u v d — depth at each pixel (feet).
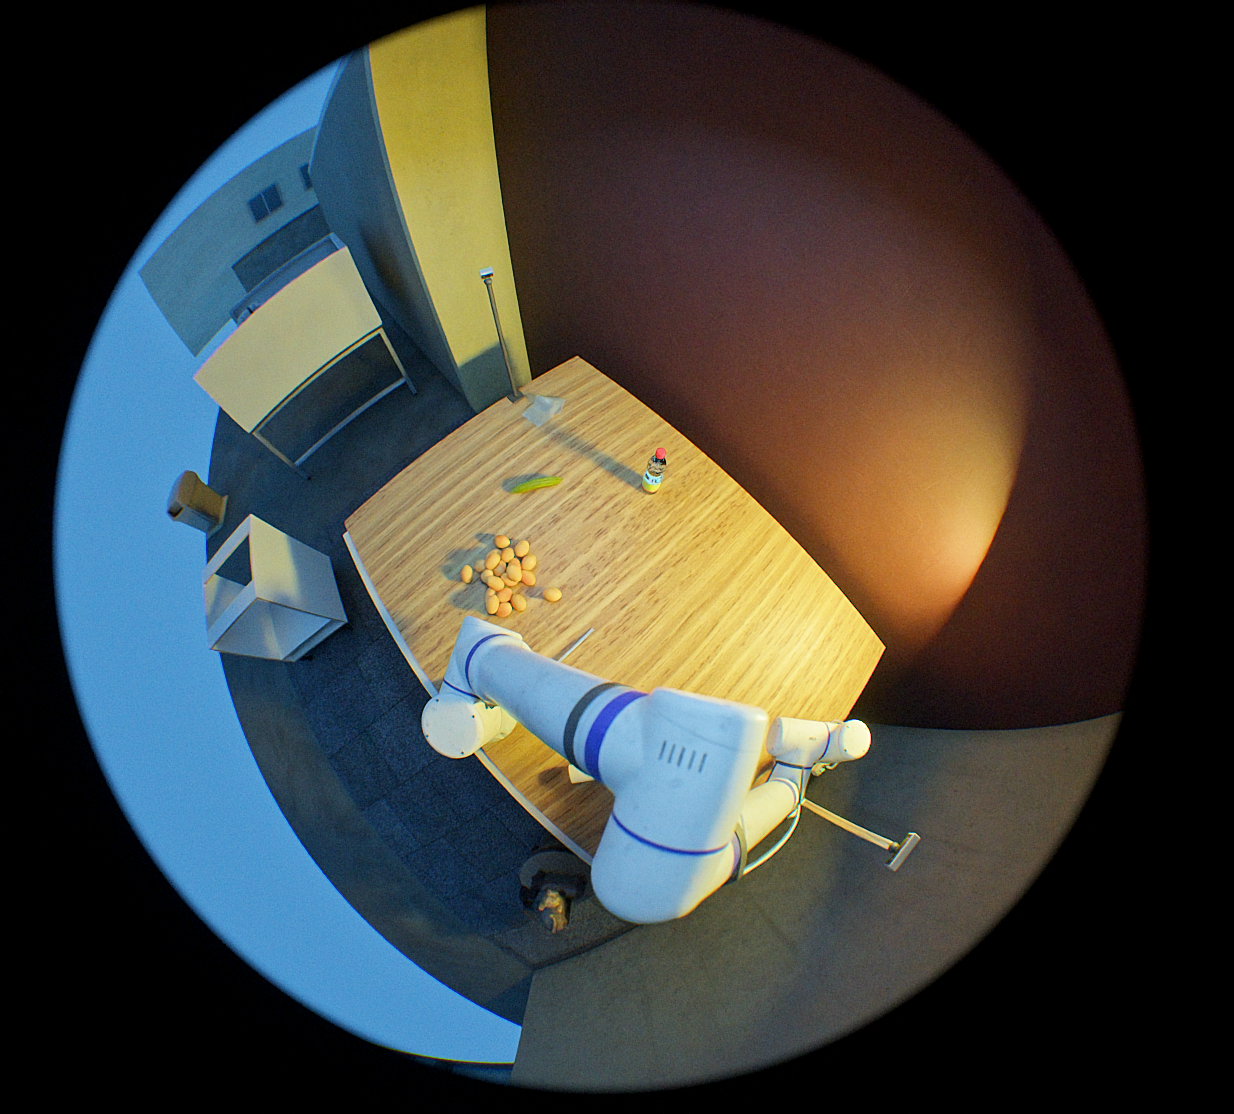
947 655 2.416
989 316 0.691
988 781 1.249
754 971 1.305
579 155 1.992
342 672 5.107
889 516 2.533
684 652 3.190
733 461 4.148
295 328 3.729
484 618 3.251
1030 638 1.185
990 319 0.697
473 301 4.839
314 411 7.583
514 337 6.231
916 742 3.105
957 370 1.192
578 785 2.690
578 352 5.268
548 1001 1.675
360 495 6.499
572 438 4.052
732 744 0.785
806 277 1.765
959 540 1.857
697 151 1.360
